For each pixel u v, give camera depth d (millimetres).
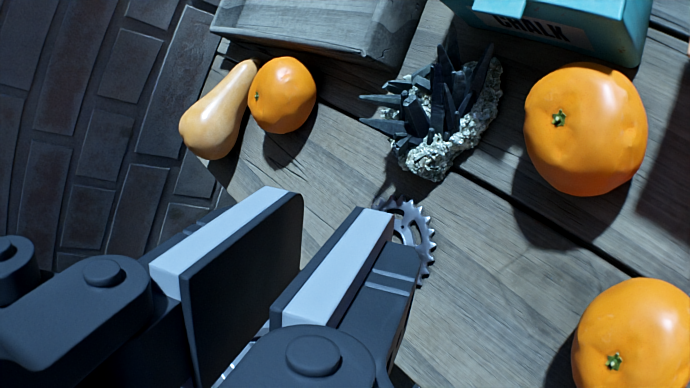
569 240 214
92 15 478
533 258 228
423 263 277
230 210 70
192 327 54
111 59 526
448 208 275
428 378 264
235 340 67
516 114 247
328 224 352
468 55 277
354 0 358
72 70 496
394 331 52
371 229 69
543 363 211
